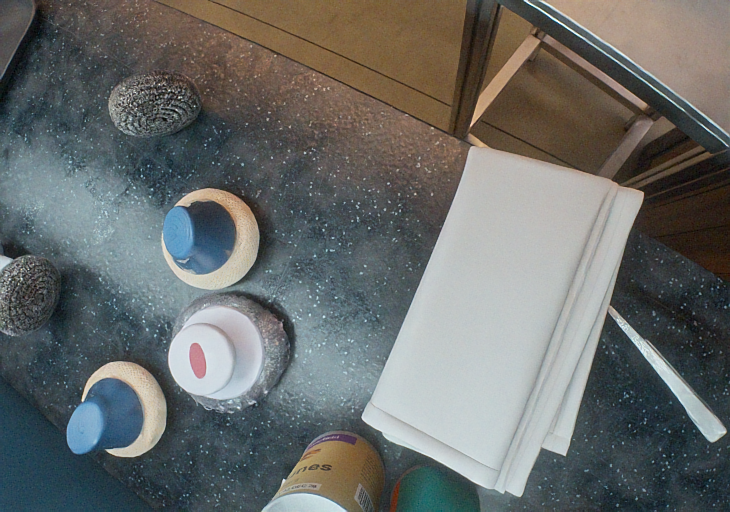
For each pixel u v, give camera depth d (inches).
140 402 14.01
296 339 14.61
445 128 49.43
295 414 14.45
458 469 10.29
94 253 16.29
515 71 43.07
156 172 16.00
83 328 16.19
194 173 15.70
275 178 15.12
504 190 12.44
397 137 14.43
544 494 12.85
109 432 12.83
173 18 16.36
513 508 12.99
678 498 12.05
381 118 14.57
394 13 51.41
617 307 12.85
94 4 17.19
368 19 51.95
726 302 12.21
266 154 15.24
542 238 11.63
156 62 16.35
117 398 13.58
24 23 17.75
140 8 16.70
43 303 15.23
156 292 15.68
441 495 11.43
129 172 16.22
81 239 16.45
